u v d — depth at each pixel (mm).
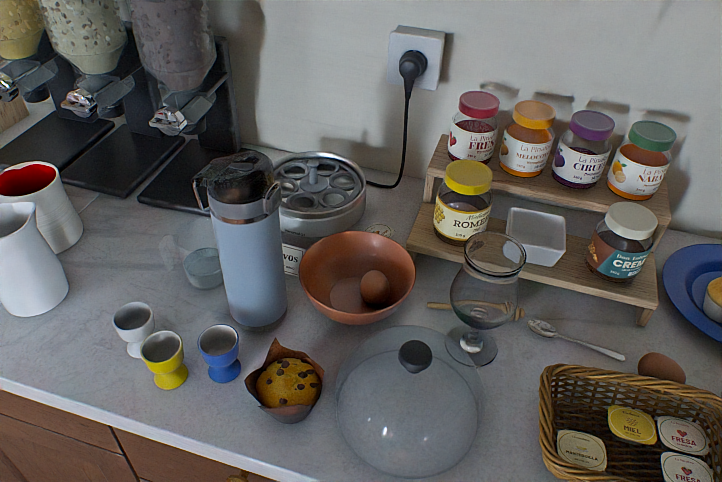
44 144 1071
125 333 695
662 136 777
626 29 790
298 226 882
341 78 973
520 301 831
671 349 774
